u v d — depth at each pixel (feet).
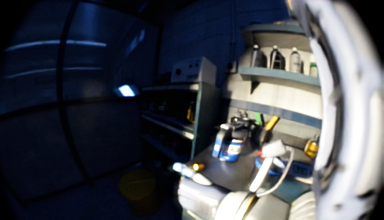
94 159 2.670
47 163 1.089
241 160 1.193
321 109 0.952
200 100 1.587
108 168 3.202
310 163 0.698
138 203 1.901
